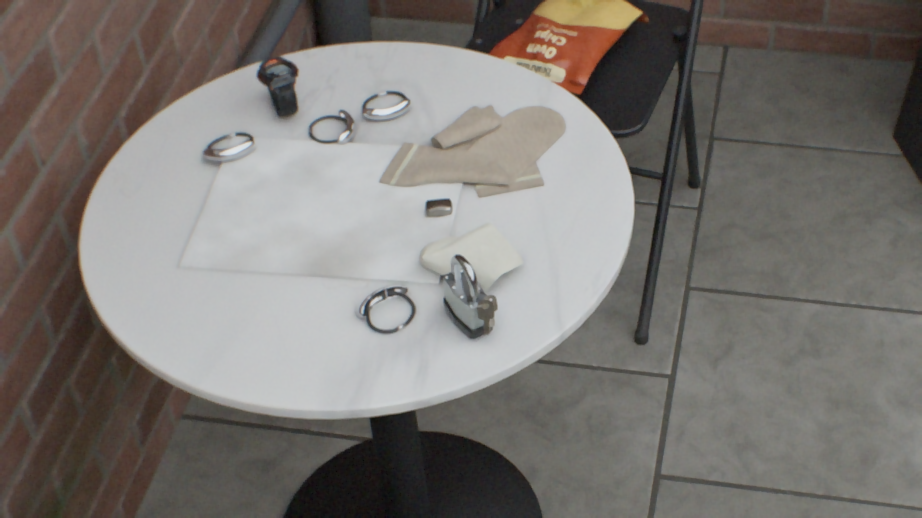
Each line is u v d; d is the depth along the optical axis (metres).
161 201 1.852
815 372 2.595
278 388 1.626
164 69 2.309
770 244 2.828
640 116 2.380
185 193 1.861
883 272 2.767
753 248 2.821
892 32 3.181
